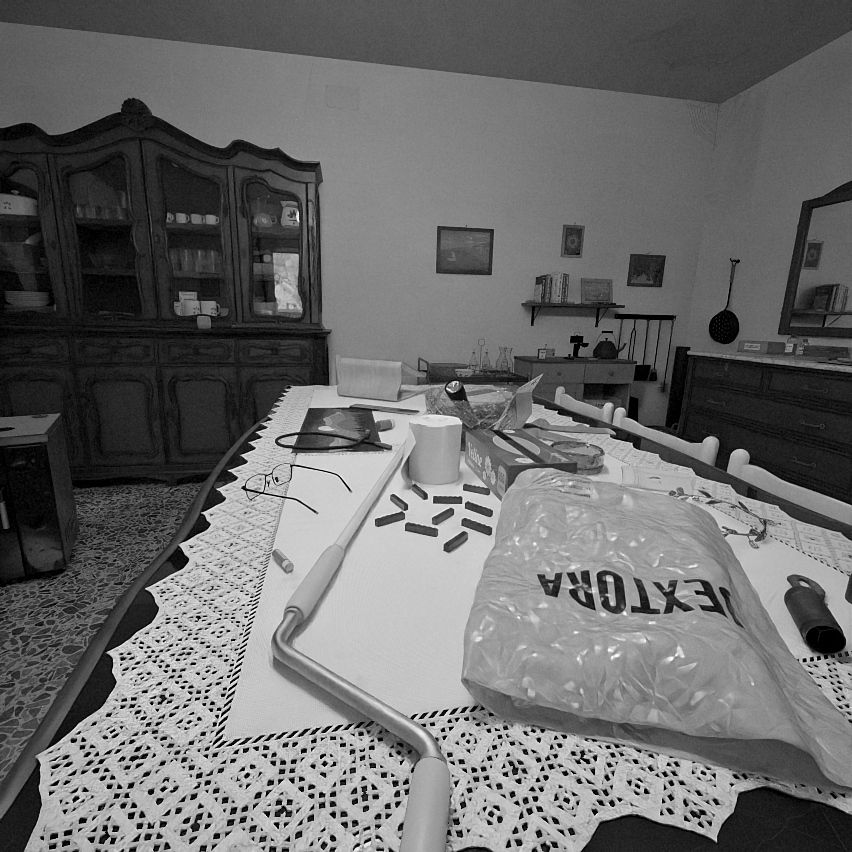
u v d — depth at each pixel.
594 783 0.296
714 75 2.993
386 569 0.544
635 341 3.694
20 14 2.523
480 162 3.192
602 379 3.314
